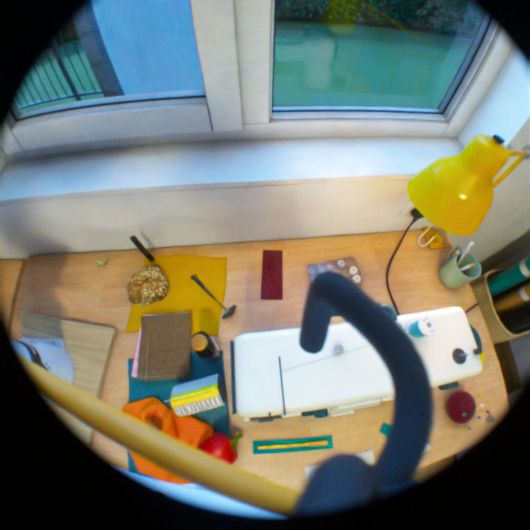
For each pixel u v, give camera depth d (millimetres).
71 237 681
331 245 798
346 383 340
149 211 622
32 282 676
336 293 50
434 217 346
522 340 1187
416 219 729
